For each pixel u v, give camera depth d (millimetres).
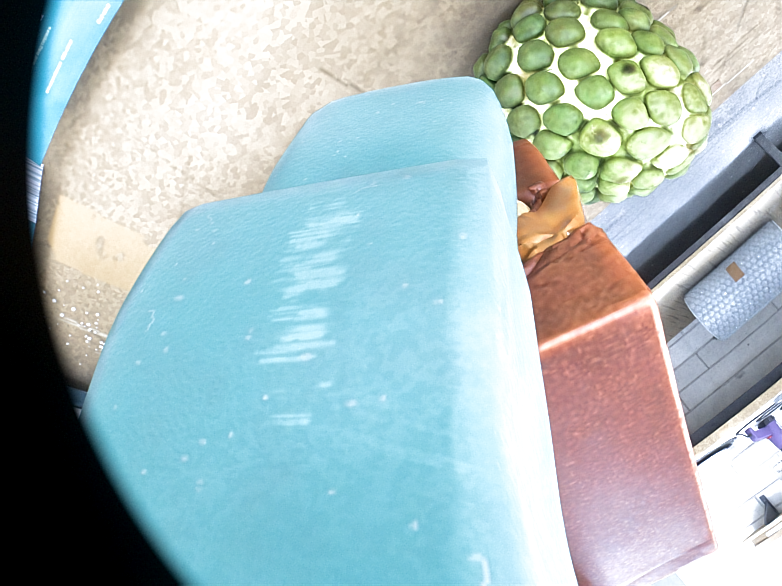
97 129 157
